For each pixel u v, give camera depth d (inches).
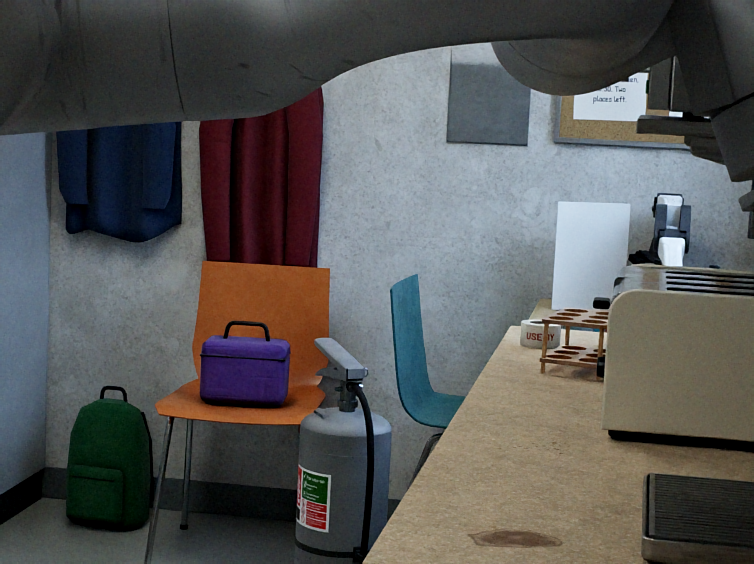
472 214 178.41
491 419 81.20
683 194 173.91
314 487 131.43
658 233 159.90
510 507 64.29
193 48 25.45
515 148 176.64
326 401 184.15
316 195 178.24
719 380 76.03
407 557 56.83
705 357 76.02
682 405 76.49
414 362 171.70
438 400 173.25
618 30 24.03
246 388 165.24
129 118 26.59
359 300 181.99
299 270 176.39
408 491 66.09
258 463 186.58
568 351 98.18
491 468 70.73
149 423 188.46
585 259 168.59
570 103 174.44
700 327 75.89
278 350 164.71
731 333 75.66
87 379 189.22
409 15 23.78
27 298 181.64
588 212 167.93
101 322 188.03
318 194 180.56
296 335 176.38
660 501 62.25
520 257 178.01
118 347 188.02
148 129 180.10
